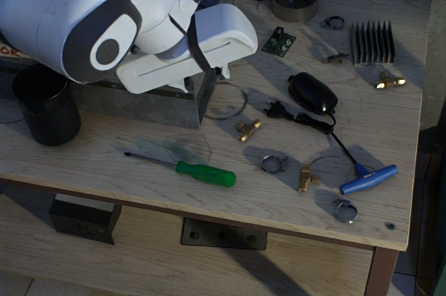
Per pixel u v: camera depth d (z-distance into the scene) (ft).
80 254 5.116
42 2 2.572
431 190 5.933
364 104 3.872
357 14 4.363
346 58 4.115
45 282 5.571
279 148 3.704
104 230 5.014
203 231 5.169
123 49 2.594
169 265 5.015
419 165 5.888
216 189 3.554
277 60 4.137
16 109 3.998
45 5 2.557
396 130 3.739
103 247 5.144
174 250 5.093
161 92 3.649
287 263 4.972
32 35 2.572
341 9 4.403
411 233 5.672
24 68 3.785
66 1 2.477
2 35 2.733
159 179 3.616
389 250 3.407
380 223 3.368
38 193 5.499
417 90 3.918
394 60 4.024
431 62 5.023
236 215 3.460
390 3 4.414
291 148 3.699
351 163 3.613
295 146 3.707
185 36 3.022
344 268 4.920
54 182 3.655
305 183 3.493
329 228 3.366
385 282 3.651
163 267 5.007
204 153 3.711
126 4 2.538
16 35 2.651
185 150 3.731
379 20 4.168
